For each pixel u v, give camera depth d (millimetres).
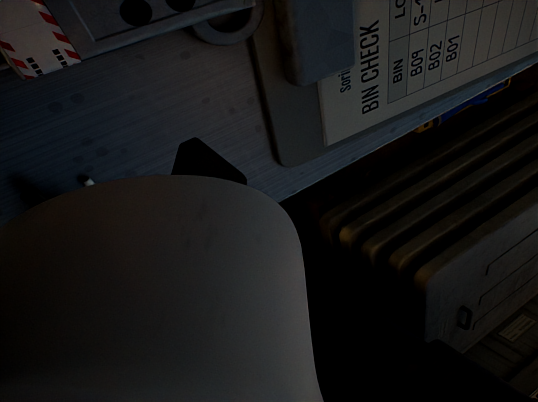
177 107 211
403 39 262
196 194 79
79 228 73
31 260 70
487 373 1146
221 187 83
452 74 310
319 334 1324
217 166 112
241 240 73
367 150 314
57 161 193
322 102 255
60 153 192
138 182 83
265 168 267
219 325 59
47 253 70
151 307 59
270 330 62
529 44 344
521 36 331
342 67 232
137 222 72
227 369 53
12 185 188
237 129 238
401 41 262
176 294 61
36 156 187
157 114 207
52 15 151
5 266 72
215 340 57
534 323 2443
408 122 322
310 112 256
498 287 1876
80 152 196
